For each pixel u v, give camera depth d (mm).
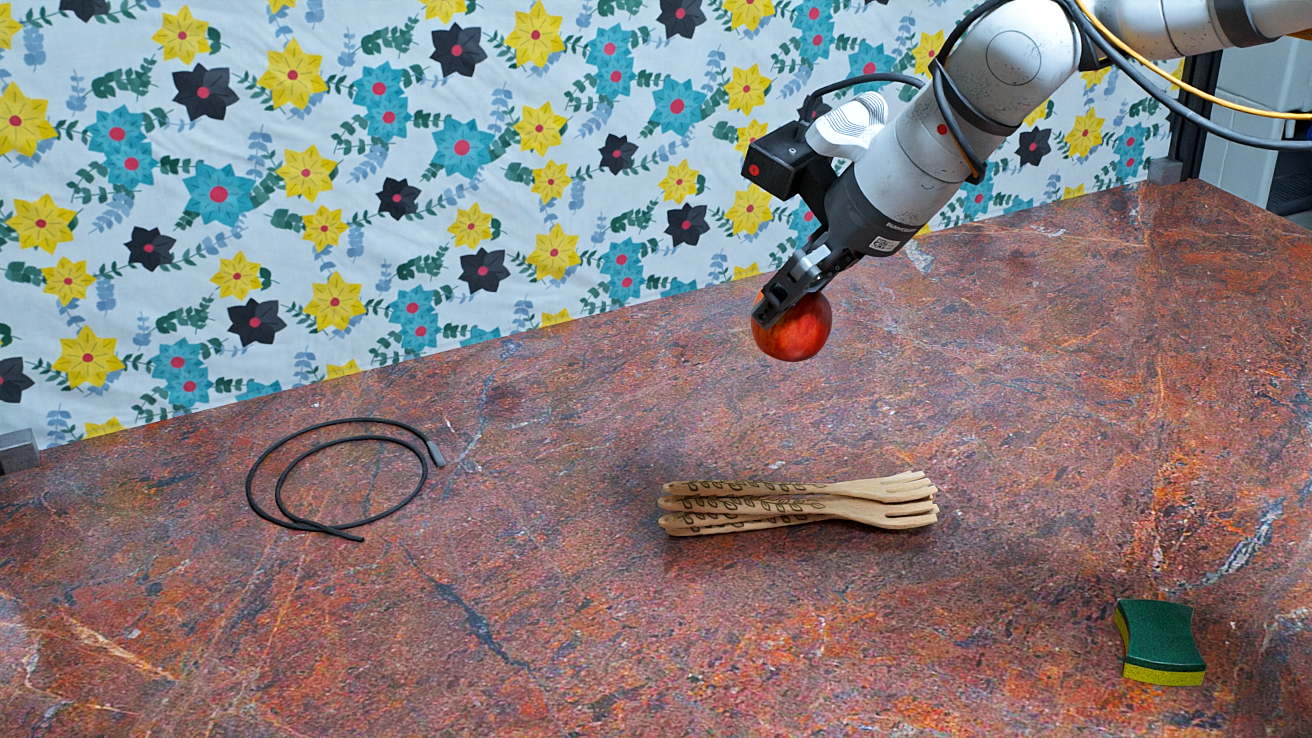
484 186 1700
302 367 1713
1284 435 1547
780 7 1758
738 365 1729
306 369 1716
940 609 1311
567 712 1210
